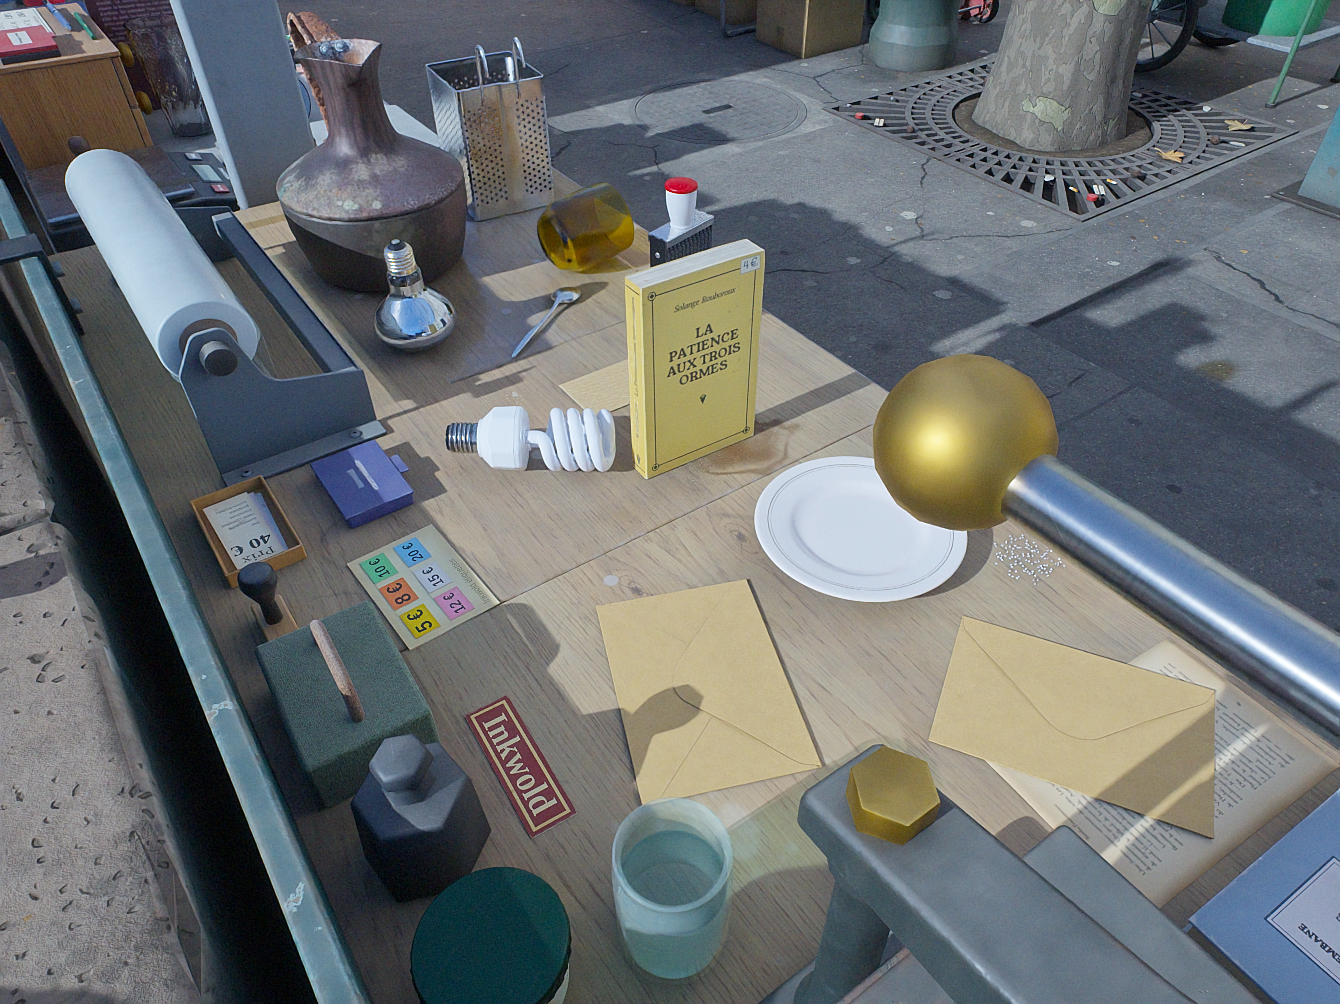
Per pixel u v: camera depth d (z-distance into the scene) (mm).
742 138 3423
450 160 1010
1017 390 207
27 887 440
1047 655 644
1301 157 3259
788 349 931
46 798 474
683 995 484
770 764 581
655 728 600
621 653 645
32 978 410
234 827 784
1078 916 283
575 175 3187
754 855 539
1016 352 2376
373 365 911
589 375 895
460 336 949
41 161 1349
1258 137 3411
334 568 708
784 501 741
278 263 1062
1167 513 1931
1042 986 267
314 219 939
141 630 789
